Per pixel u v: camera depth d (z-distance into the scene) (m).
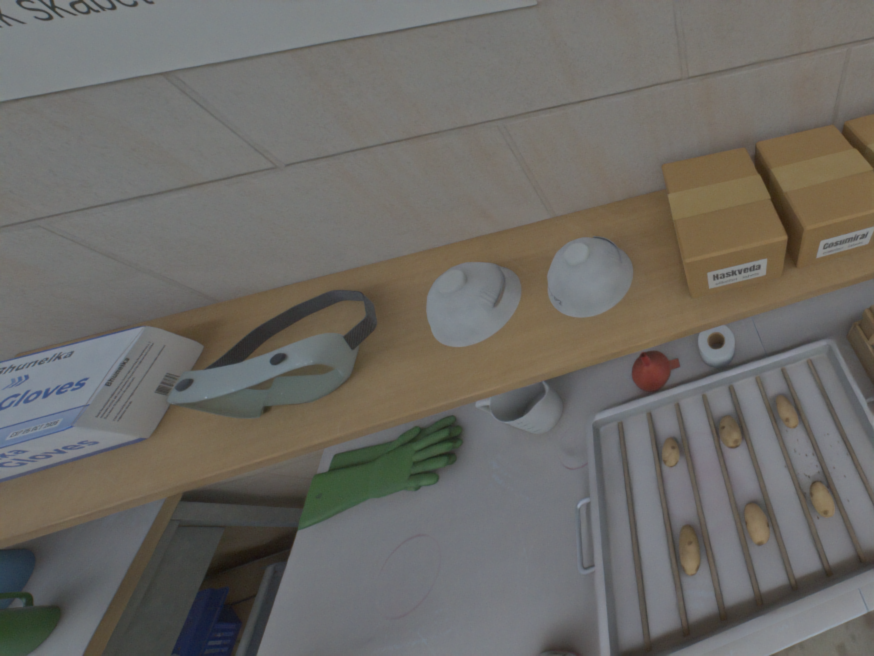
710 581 0.705
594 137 0.529
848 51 0.544
